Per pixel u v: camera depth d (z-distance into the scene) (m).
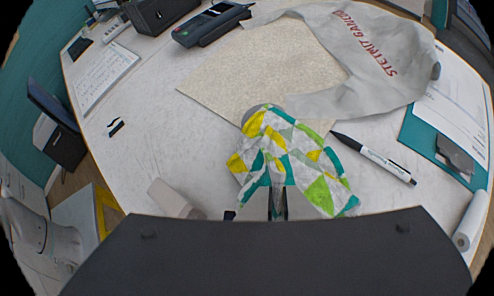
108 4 0.764
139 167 0.341
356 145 0.272
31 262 0.515
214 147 0.329
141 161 0.346
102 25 0.870
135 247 0.061
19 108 0.880
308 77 0.352
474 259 0.489
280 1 0.513
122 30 0.673
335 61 0.359
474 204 0.159
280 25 0.442
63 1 0.801
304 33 0.413
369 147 0.278
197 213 0.253
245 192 0.172
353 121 0.302
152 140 0.362
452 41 1.291
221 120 0.350
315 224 0.072
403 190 0.238
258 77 0.373
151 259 0.057
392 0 1.526
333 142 0.293
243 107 0.348
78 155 1.380
